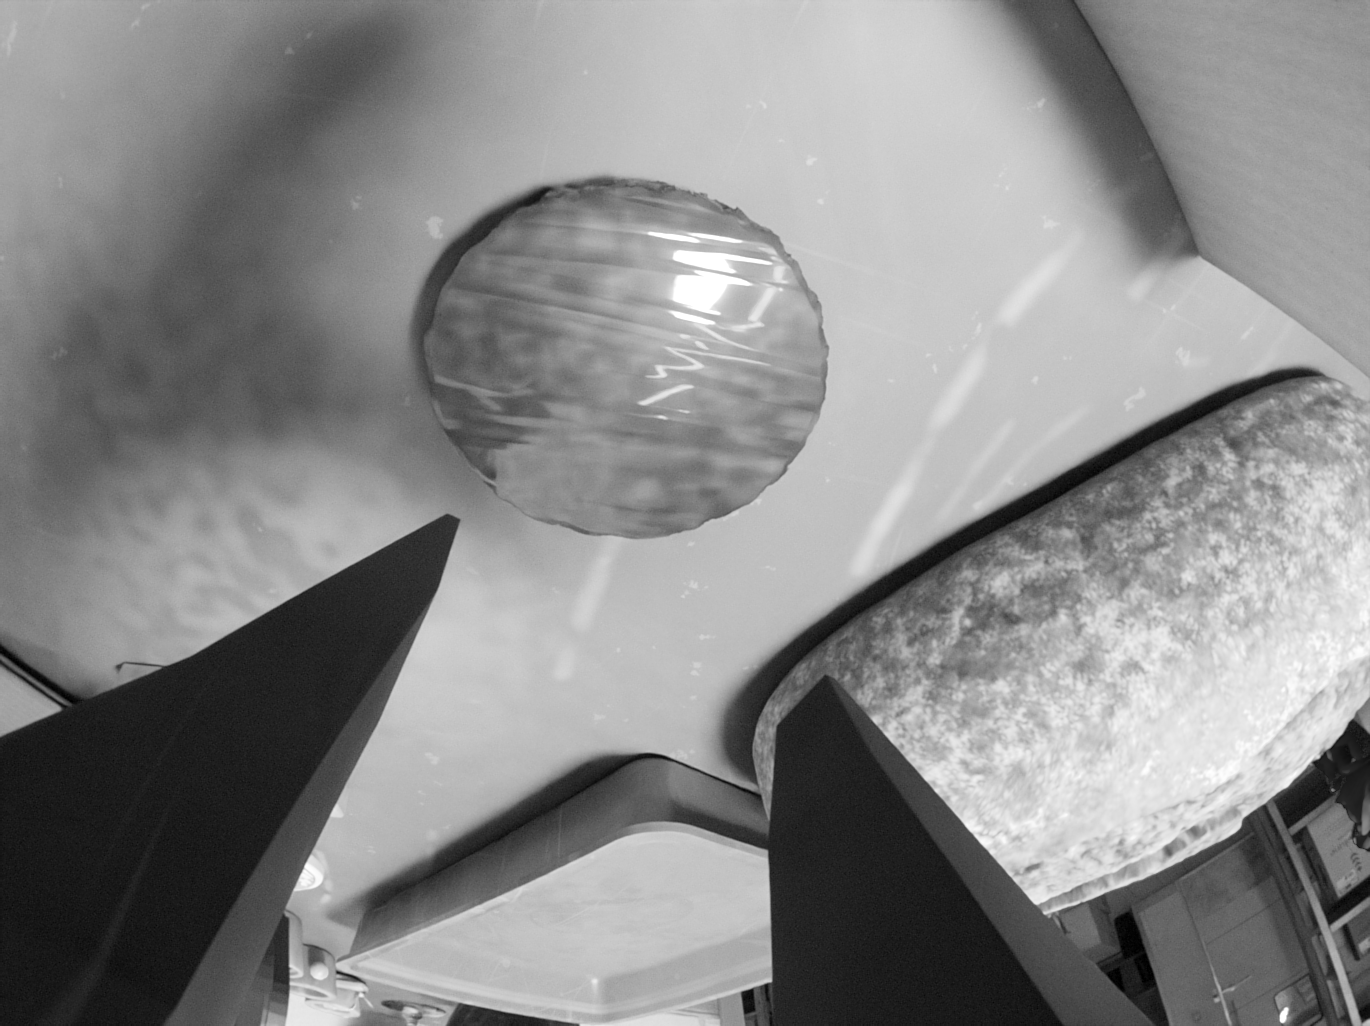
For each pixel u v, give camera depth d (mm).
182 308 153
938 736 187
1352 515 142
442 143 138
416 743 273
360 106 130
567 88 133
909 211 155
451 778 291
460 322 145
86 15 96
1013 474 208
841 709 77
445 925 300
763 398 161
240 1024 148
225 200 138
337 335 165
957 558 214
